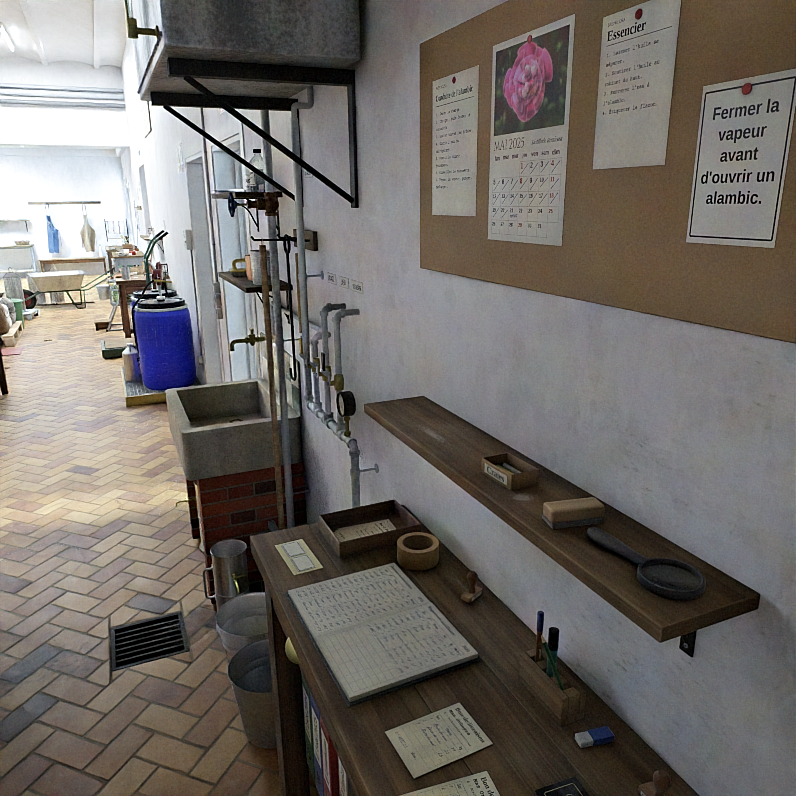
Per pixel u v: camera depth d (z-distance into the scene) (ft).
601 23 3.199
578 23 3.343
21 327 30.953
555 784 3.278
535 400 4.175
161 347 19.627
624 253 3.248
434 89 4.779
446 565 5.338
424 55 4.857
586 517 3.403
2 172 51.019
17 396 20.727
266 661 7.817
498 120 4.089
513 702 3.885
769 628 2.803
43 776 6.995
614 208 3.272
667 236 2.989
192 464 9.209
